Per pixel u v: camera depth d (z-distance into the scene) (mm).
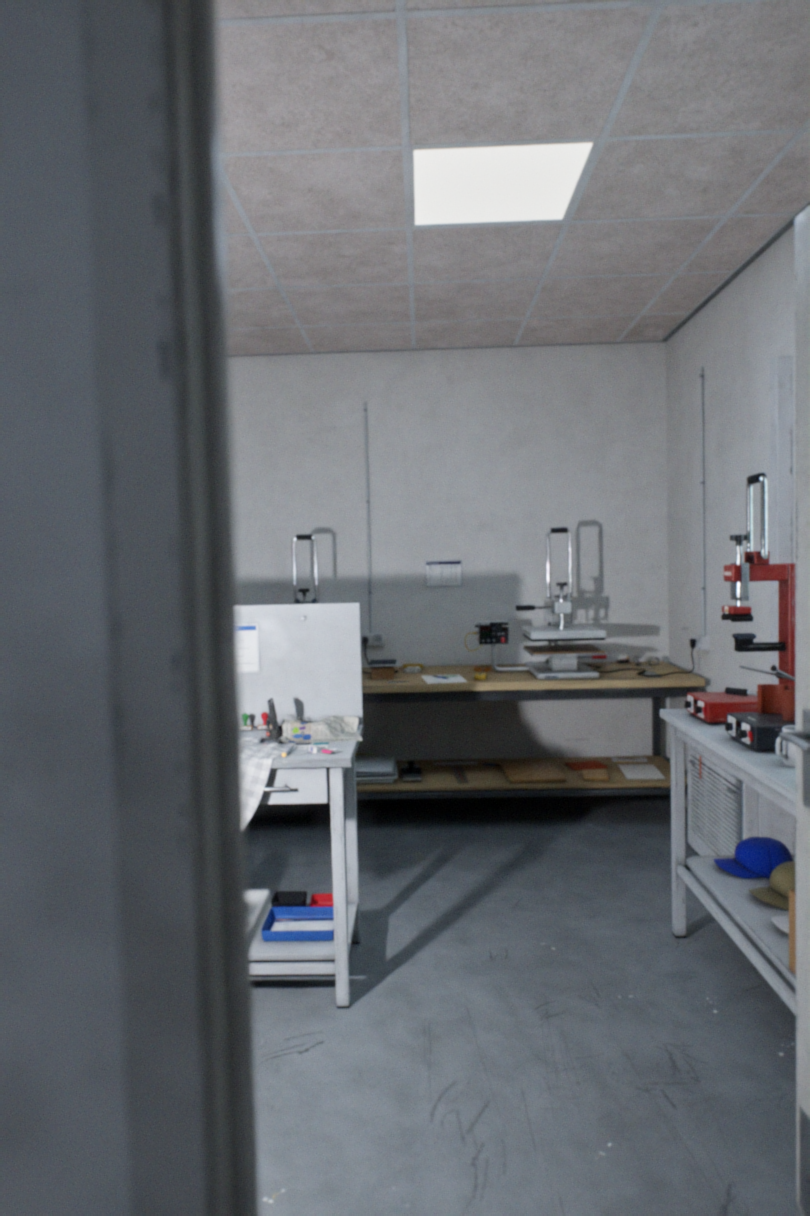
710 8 1892
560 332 4544
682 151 2556
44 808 615
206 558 629
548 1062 2286
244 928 675
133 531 588
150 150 574
